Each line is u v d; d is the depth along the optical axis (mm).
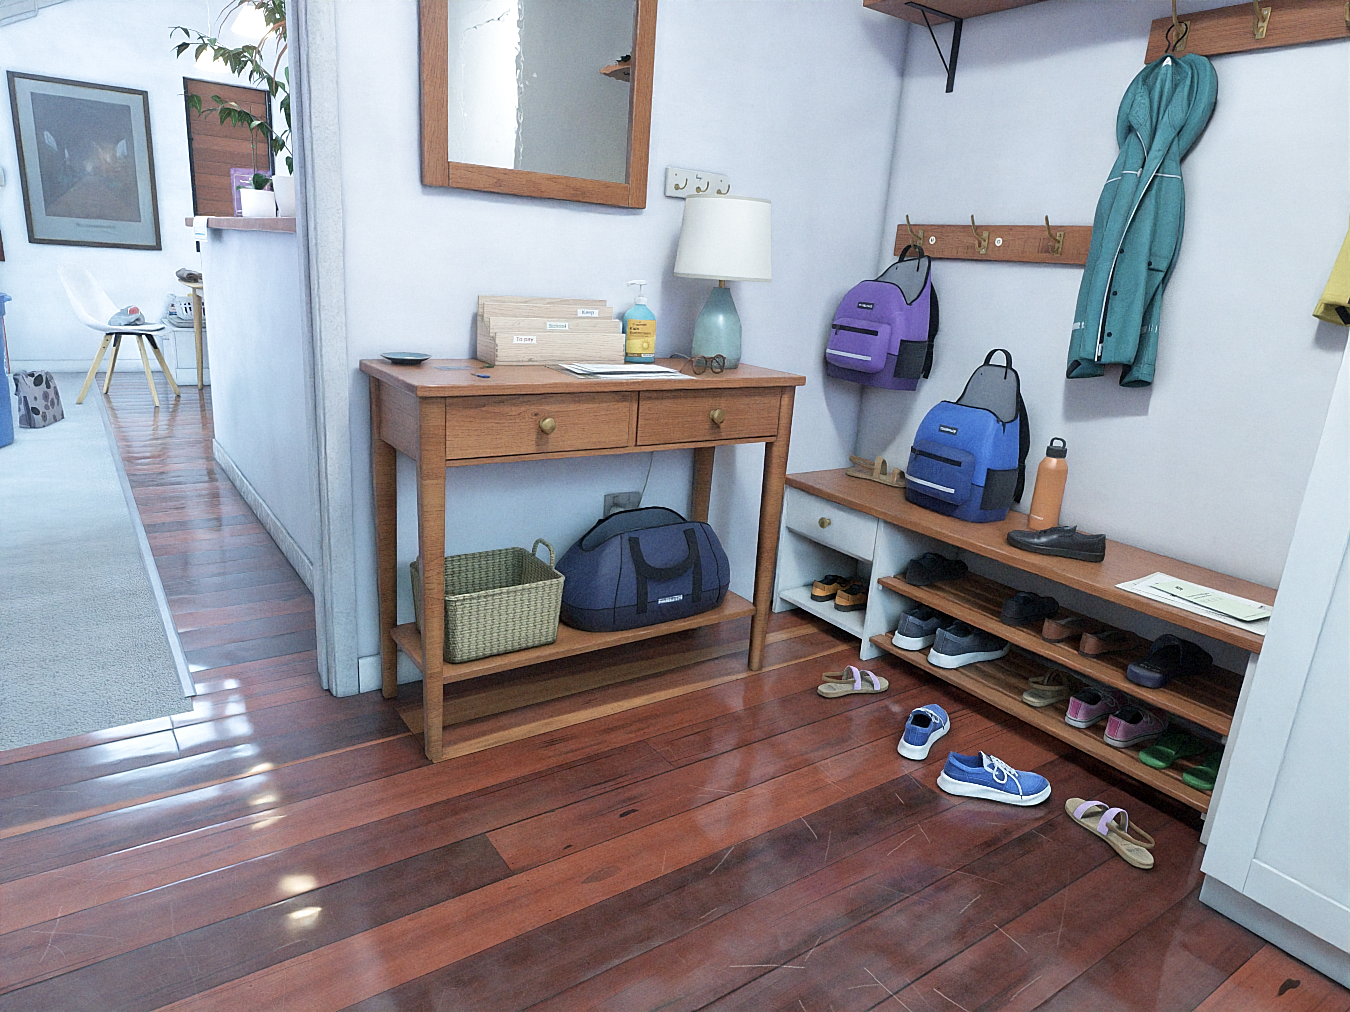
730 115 2313
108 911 1397
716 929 1450
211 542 3079
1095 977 1405
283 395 2798
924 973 1389
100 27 5902
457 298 2019
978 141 2438
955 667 2314
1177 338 2058
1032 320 2359
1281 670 1415
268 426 3064
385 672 2089
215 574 2796
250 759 1827
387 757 1868
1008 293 2410
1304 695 1399
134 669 2163
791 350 2659
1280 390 1895
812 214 2565
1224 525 2016
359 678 2116
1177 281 2045
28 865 1484
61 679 2091
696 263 2088
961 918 1515
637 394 1928
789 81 2393
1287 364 1879
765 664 2435
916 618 2393
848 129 2558
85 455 4105
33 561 2796
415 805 1715
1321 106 1783
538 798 1765
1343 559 1337
